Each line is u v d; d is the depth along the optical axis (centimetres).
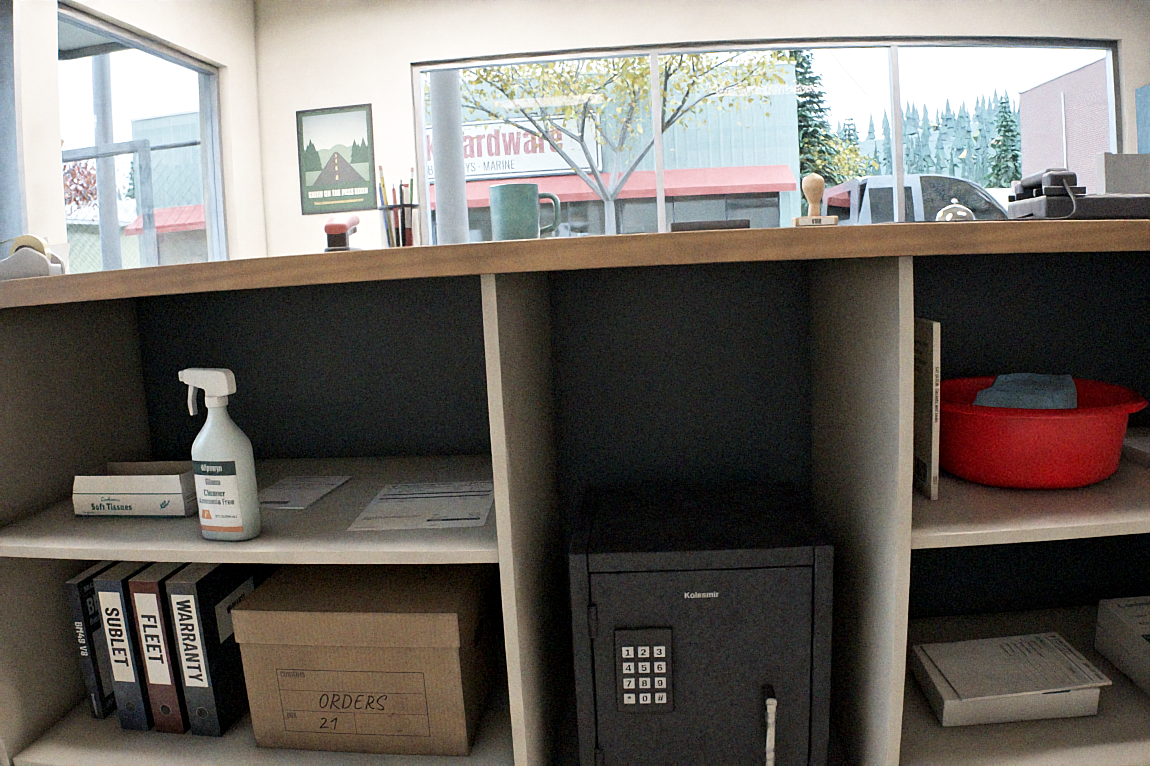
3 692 132.8
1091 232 103.4
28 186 303.9
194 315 182.8
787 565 125.4
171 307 183.0
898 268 108.8
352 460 180.6
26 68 299.5
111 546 125.5
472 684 142.6
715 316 173.8
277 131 516.2
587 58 504.5
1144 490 124.6
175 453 187.6
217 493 125.6
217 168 477.4
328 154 515.4
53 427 153.2
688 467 178.4
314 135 514.5
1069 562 174.5
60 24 453.8
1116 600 152.8
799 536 129.5
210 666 141.7
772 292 172.2
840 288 143.1
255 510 128.4
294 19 505.9
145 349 184.8
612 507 151.1
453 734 136.3
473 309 177.6
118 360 176.0
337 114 511.6
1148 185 267.6
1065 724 130.3
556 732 158.3
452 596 139.7
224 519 126.0
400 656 135.0
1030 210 120.8
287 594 142.6
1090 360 168.4
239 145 489.2
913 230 105.4
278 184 520.7
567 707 171.1
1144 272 164.9
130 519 140.4
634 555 127.0
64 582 153.3
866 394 128.5
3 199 298.8
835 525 153.7
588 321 176.0
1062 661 141.0
